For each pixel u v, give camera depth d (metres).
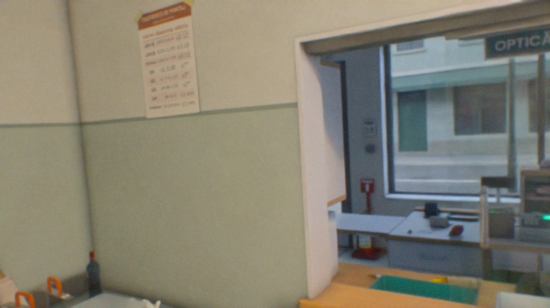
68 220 1.356
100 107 1.325
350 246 4.631
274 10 0.952
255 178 1.032
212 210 1.119
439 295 1.163
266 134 1.000
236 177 1.063
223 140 1.073
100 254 1.411
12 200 1.209
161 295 1.268
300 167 0.960
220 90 1.060
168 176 1.195
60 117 1.334
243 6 0.995
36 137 1.269
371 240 4.278
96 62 1.310
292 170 0.973
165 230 1.226
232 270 1.105
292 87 0.949
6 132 1.196
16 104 1.220
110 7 1.247
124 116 1.268
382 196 4.359
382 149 4.304
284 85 0.959
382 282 1.245
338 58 4.452
